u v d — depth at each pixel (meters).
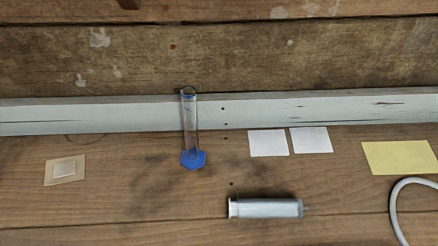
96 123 0.705
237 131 0.732
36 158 0.688
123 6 0.501
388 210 0.629
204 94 0.684
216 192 0.646
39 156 0.691
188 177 0.664
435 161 0.691
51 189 0.648
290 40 0.622
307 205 0.632
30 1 0.549
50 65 0.636
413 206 0.634
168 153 0.697
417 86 0.716
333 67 0.670
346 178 0.667
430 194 0.649
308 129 0.736
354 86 0.708
